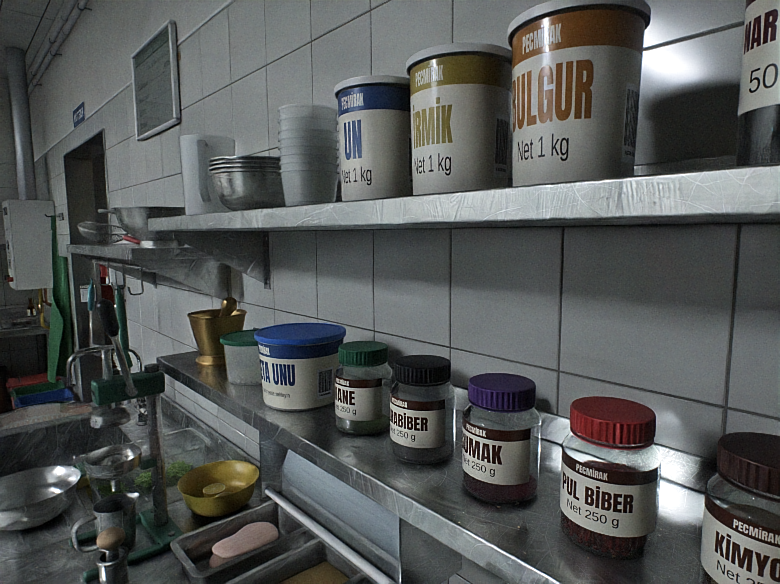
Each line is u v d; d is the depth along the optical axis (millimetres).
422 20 829
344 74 994
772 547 349
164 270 1352
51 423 1864
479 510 529
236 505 1220
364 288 1002
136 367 2314
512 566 454
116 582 933
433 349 872
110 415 1057
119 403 3650
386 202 542
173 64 1621
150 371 1119
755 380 524
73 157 3197
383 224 550
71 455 1894
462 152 528
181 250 1301
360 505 690
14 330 3795
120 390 1072
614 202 359
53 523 1226
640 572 431
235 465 1363
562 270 679
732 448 382
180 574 1027
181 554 989
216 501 1189
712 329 549
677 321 575
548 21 425
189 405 1821
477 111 523
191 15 1527
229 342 959
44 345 4525
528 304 721
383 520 654
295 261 1190
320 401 837
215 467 1355
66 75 2936
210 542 1079
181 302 1796
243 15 1282
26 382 3653
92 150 2952
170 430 1790
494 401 532
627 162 439
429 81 532
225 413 1580
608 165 430
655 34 568
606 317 637
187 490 1279
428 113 538
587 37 414
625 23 416
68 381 1681
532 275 713
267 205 912
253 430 1438
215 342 1105
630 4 411
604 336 641
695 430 570
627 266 612
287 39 1138
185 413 1789
